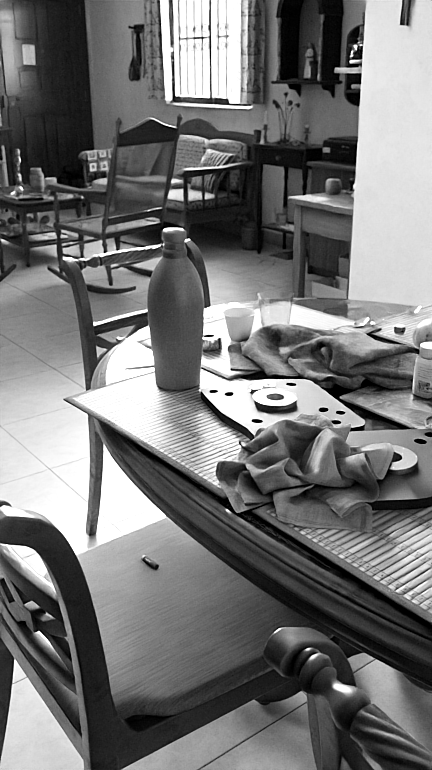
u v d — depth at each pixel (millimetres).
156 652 1180
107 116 7737
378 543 933
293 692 1641
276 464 1024
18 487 2582
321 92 5356
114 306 4550
